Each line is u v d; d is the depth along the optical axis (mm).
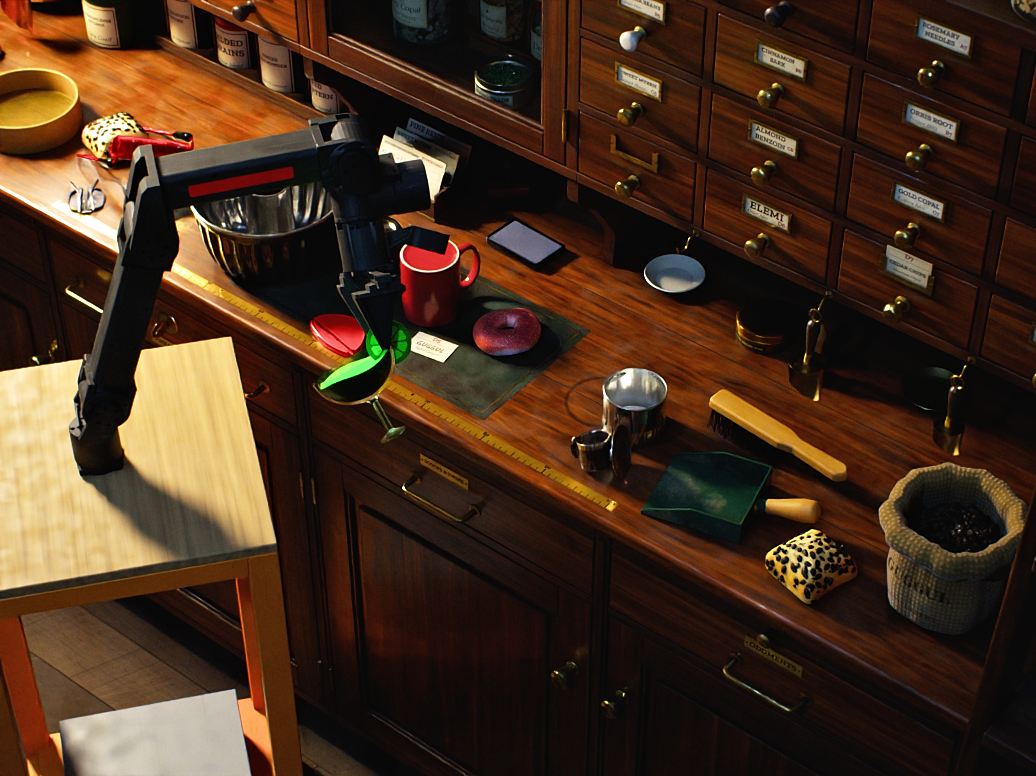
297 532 3195
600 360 2863
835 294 2633
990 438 2748
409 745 3333
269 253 2914
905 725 2516
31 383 2840
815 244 2609
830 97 2466
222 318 2951
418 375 2840
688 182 2692
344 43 2983
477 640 3040
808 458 2653
